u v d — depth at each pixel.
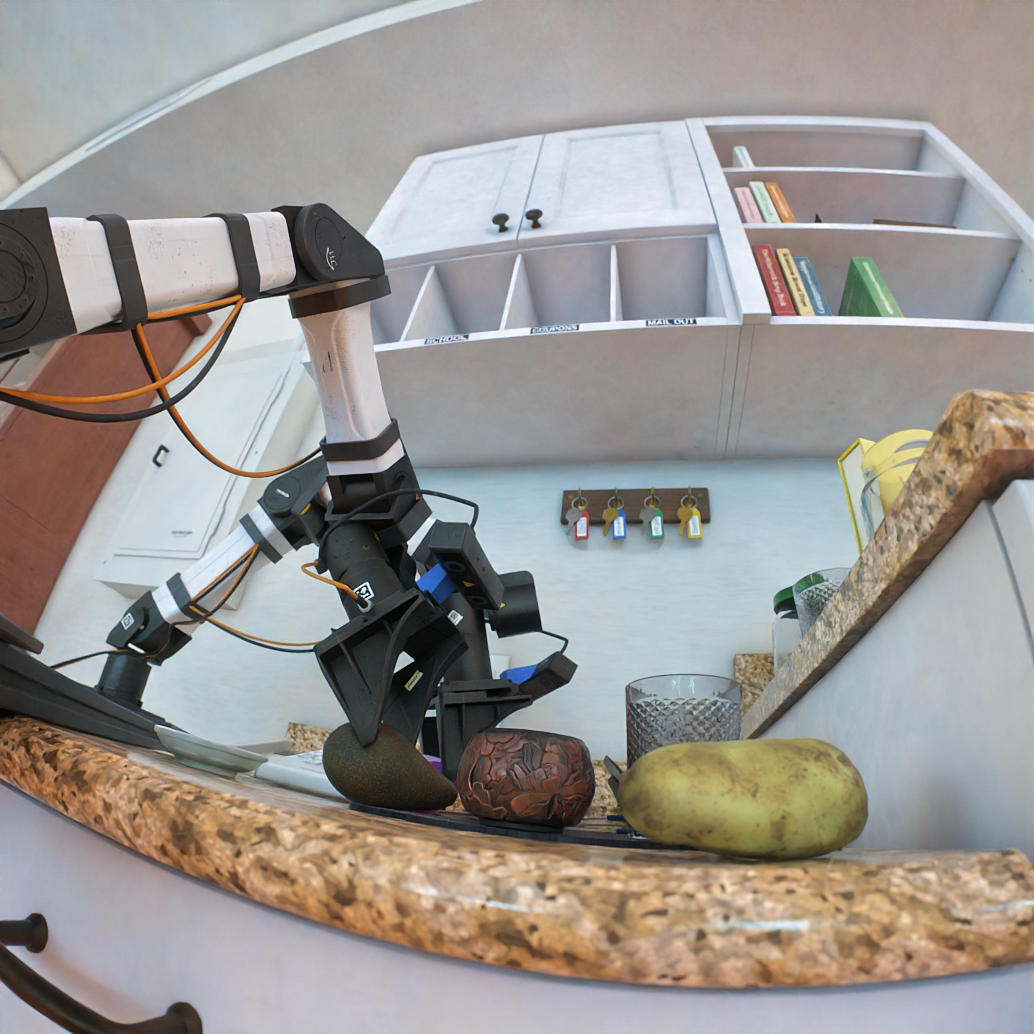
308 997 0.132
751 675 0.701
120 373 1.313
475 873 0.136
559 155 1.056
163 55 1.375
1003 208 0.727
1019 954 0.089
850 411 0.782
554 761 0.297
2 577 0.966
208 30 1.320
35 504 1.062
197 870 0.146
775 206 0.896
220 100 1.105
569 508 0.919
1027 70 0.780
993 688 0.154
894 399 0.743
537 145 1.115
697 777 0.170
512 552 0.912
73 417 0.220
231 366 1.259
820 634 0.340
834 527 0.815
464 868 0.138
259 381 1.176
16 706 0.200
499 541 0.929
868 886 0.113
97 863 0.165
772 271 0.783
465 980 0.131
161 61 1.393
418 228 0.986
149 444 1.331
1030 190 1.008
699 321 0.699
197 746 0.337
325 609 0.922
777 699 0.455
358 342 0.474
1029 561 0.140
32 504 1.053
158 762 0.245
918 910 0.103
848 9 0.805
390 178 1.311
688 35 0.930
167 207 1.380
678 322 0.704
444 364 0.812
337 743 0.375
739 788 0.167
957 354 0.647
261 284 0.344
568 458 0.978
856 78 0.926
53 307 0.189
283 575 0.982
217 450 1.071
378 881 0.135
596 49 0.987
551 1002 0.124
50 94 1.430
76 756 0.177
